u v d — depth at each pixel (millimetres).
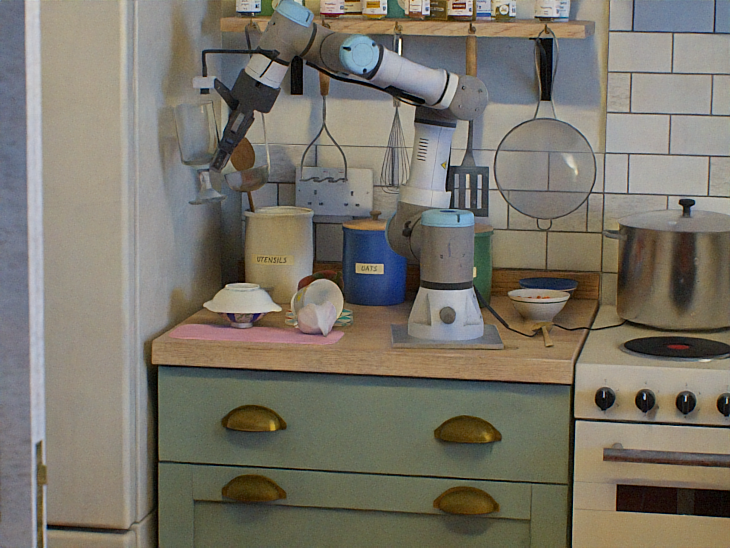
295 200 4028
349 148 3994
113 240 3386
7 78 2143
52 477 3466
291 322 3647
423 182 3572
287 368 3444
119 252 3388
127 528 3524
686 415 3350
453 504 3423
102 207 3382
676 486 3364
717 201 3883
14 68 2140
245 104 3473
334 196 3989
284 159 4020
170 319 3663
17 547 2218
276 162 4024
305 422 3473
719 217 3692
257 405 3482
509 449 3417
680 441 3352
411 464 3451
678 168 3887
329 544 3506
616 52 3876
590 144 3921
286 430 3481
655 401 3345
